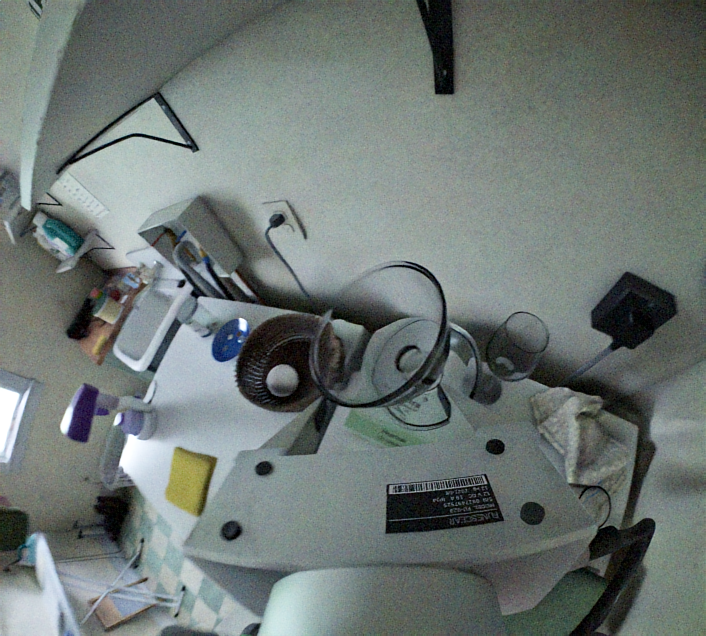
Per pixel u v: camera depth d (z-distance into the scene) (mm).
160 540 1567
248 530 58
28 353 934
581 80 74
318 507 63
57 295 1017
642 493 314
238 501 69
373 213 380
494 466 63
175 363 716
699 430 210
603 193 161
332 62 144
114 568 1431
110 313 947
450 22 76
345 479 72
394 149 247
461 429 122
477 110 156
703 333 187
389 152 254
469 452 71
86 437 451
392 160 266
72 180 380
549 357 518
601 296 290
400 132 219
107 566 1393
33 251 748
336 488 69
